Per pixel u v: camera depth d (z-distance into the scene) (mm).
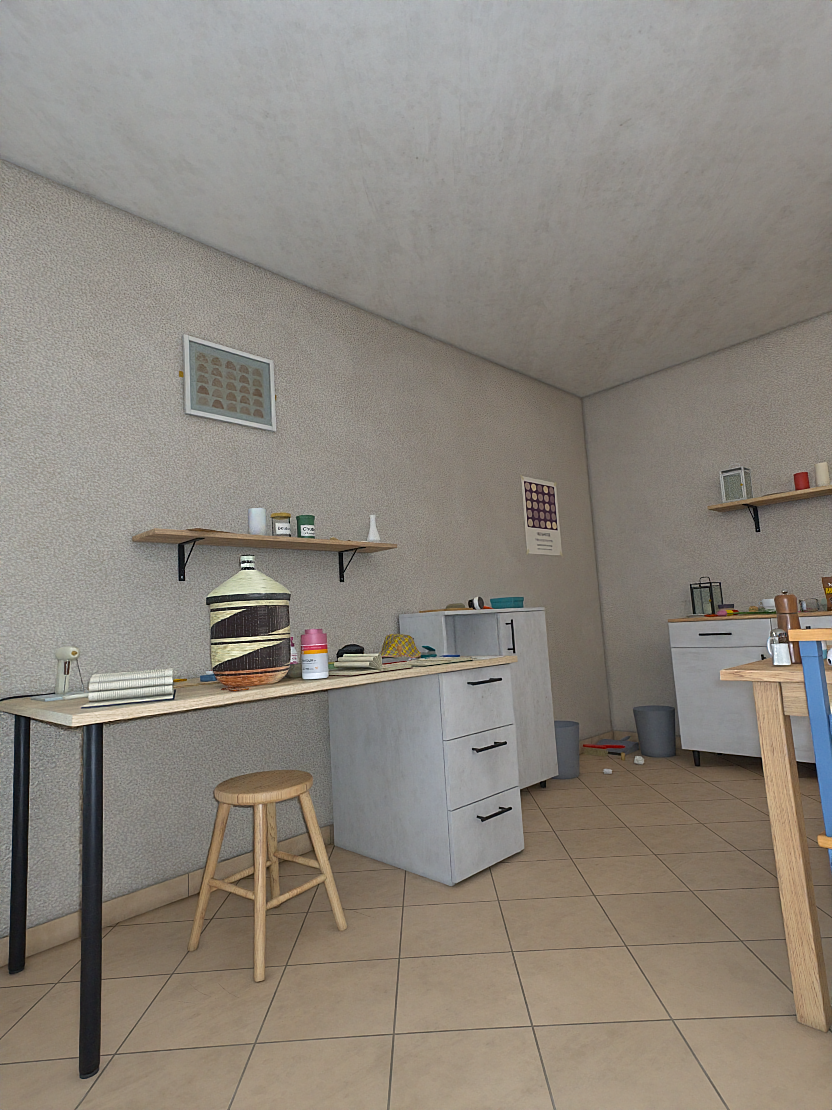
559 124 2055
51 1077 1340
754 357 3782
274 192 2282
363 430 3045
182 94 1863
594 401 4538
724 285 3143
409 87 1881
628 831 2562
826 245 2861
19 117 1919
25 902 1804
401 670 2024
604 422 4475
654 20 1729
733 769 3440
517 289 3043
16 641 1932
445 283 2949
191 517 2372
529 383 4141
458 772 2190
